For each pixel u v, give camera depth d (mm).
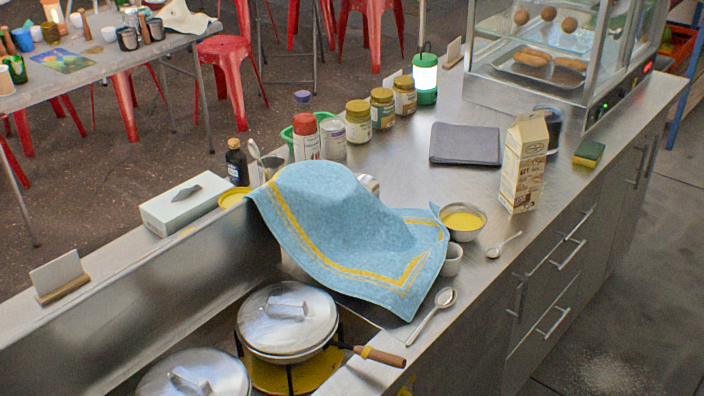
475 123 2036
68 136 3776
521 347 1944
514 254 1521
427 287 1370
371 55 4303
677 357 2340
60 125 3888
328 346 1295
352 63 4521
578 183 1752
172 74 4446
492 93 2081
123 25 3138
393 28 5034
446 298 1403
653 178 3274
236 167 1795
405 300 1349
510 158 1595
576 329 2461
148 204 1676
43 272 1456
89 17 3242
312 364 1368
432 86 2118
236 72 3631
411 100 2054
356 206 1487
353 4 4249
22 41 2849
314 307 1324
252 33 5031
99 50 2887
